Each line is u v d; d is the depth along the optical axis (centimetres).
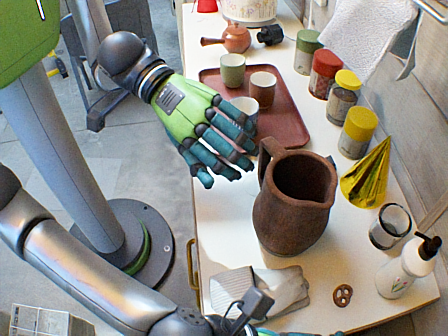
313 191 52.5
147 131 190.5
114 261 122.8
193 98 38.3
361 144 63.3
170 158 175.9
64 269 32.3
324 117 76.9
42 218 36.7
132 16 147.9
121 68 41.8
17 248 33.9
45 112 70.4
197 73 87.2
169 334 28.3
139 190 162.9
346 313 46.2
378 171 54.4
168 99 39.6
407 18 28.2
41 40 56.4
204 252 55.7
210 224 59.4
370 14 32.4
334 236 56.1
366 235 55.5
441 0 37.9
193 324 29.4
